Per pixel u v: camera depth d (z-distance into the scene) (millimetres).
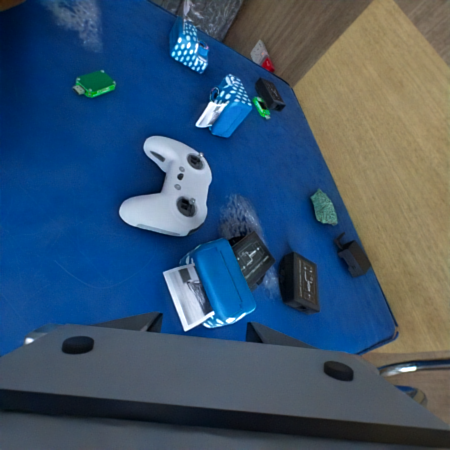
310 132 846
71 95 384
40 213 291
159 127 457
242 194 509
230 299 273
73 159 340
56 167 323
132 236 338
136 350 57
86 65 428
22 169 300
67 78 394
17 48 367
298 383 50
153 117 461
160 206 333
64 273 278
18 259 261
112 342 60
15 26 381
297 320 438
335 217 636
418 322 647
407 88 708
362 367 62
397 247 697
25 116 330
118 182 362
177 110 508
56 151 332
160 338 66
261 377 51
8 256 258
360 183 792
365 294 595
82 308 273
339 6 1038
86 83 395
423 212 656
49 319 254
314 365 60
